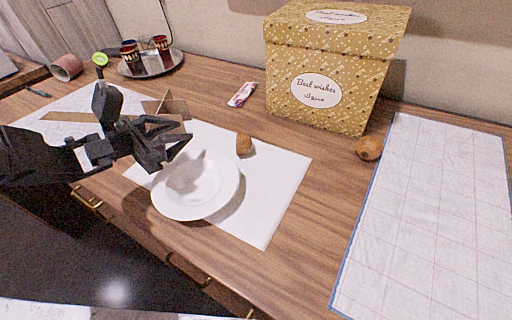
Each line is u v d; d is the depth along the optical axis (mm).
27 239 1418
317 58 485
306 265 376
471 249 377
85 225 1421
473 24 508
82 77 887
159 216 453
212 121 650
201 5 836
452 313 320
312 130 601
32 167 274
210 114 673
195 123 648
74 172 339
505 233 391
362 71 458
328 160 528
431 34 557
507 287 336
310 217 434
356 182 482
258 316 581
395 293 341
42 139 309
